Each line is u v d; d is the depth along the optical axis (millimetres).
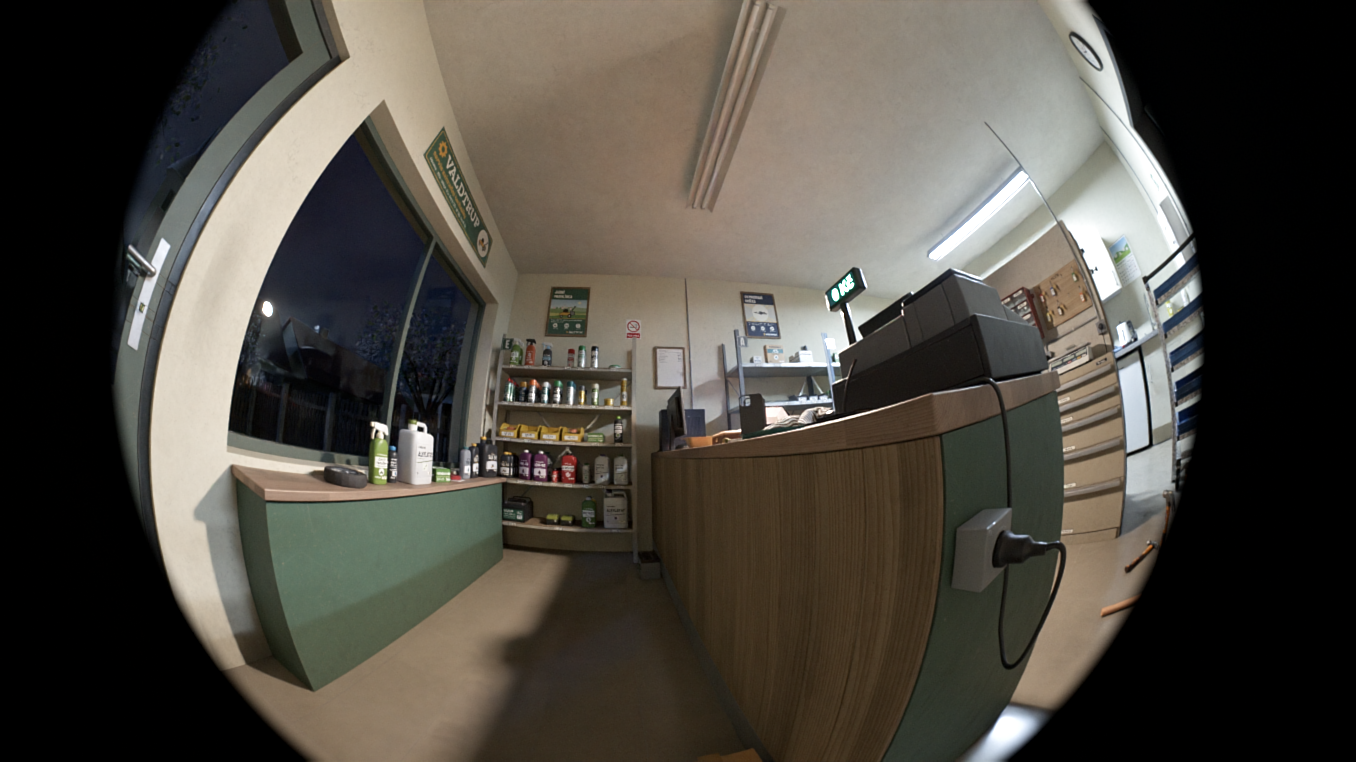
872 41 923
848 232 2582
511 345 2584
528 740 299
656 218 2542
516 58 1152
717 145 1714
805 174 2004
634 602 1379
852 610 253
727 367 3128
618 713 485
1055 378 287
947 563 165
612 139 1784
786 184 2122
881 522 260
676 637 994
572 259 3056
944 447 208
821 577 338
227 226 231
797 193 2199
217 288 233
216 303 234
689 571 1102
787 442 506
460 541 1320
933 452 212
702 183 1975
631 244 2871
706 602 834
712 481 919
